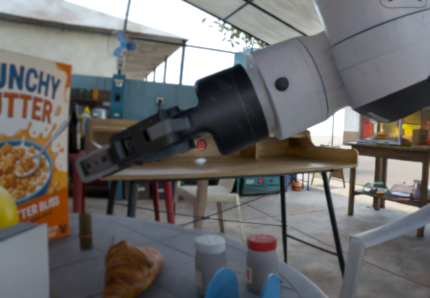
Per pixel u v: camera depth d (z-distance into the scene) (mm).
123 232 527
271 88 269
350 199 3560
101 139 1244
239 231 2746
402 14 209
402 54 213
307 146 1940
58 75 436
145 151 219
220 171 1148
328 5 228
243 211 3443
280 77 265
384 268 2113
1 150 348
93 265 372
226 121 263
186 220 2879
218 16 4516
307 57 283
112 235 500
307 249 2440
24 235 191
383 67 219
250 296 375
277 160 1680
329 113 307
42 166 409
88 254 402
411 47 212
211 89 264
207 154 1652
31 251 197
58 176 441
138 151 219
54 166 433
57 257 371
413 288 1795
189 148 267
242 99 267
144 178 922
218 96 262
